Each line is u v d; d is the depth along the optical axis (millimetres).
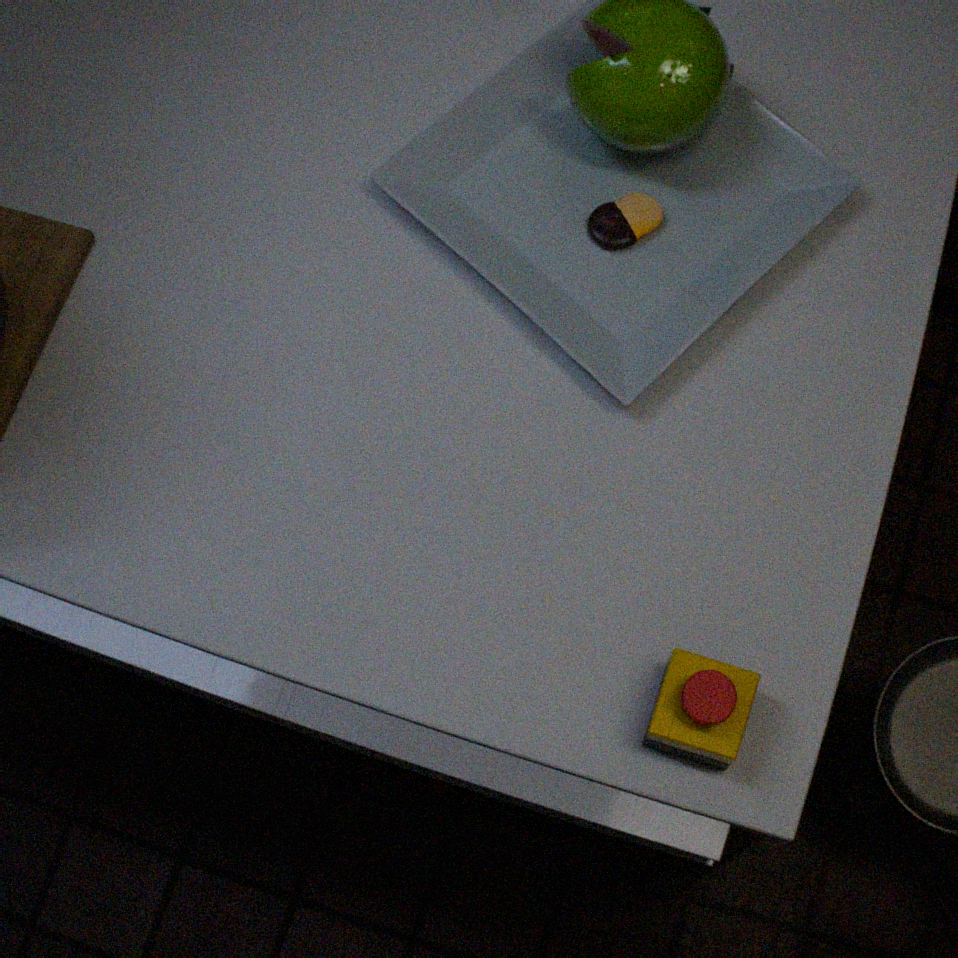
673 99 1189
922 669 1664
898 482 2056
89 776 1939
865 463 1207
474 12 1363
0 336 1234
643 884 1856
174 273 1276
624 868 1889
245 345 1252
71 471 1217
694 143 1302
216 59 1352
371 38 1355
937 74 1336
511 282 1239
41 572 1189
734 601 1171
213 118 1329
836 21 1357
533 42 1350
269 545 1193
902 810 1891
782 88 1330
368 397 1234
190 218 1294
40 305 1253
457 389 1235
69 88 1346
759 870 1883
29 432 1230
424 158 1284
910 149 1308
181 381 1242
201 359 1248
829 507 1195
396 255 1277
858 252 1272
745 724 1085
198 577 1185
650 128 1203
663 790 1123
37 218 1282
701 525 1192
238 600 1178
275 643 1166
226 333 1256
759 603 1170
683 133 1213
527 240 1271
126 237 1290
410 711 1147
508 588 1178
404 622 1170
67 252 1269
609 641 1162
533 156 1299
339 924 1871
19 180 1313
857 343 1243
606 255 1265
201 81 1344
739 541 1187
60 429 1230
